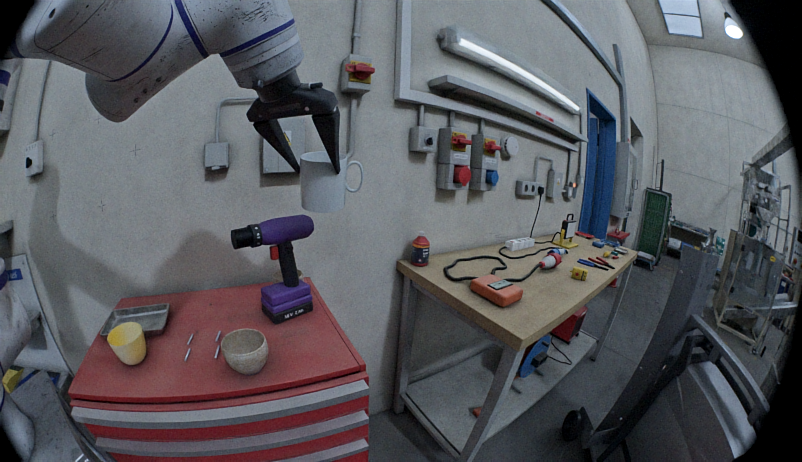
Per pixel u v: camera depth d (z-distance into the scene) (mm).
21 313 151
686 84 2685
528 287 835
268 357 483
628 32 2199
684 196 3710
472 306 722
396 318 1153
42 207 351
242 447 363
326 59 730
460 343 1437
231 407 361
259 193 766
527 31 1083
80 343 504
